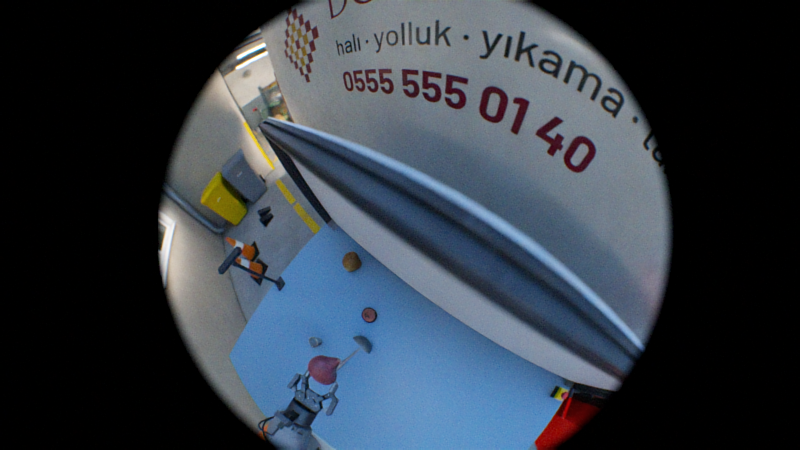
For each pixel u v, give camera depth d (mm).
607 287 342
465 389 485
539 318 87
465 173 541
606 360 51
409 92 404
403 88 402
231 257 374
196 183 988
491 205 569
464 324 632
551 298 96
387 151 715
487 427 358
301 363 513
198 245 944
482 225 116
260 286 1384
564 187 319
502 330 341
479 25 144
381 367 545
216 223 1617
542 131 267
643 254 170
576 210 327
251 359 454
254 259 1529
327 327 617
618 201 201
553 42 93
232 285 1319
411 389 496
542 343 234
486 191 538
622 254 244
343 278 729
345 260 699
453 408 439
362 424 384
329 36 282
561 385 396
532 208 448
